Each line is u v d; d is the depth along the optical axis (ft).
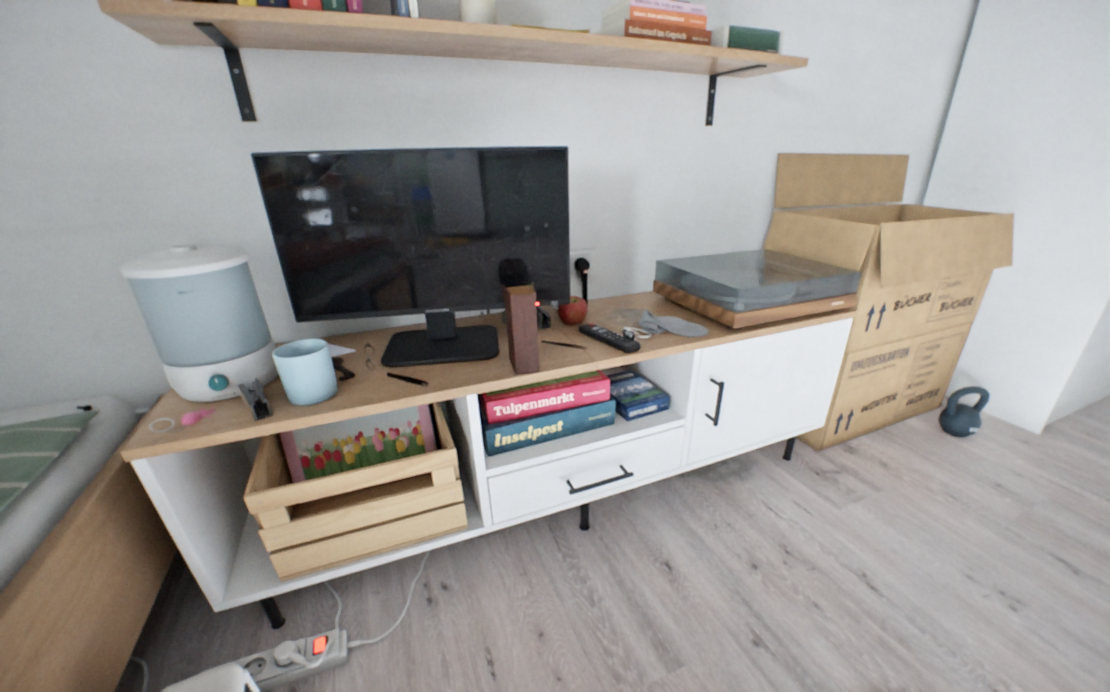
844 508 3.898
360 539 2.799
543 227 2.886
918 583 3.180
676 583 3.244
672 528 3.736
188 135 2.702
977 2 4.750
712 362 3.357
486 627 2.946
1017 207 4.673
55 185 2.548
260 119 2.812
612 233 4.115
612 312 3.808
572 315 3.446
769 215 4.754
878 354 4.390
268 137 2.865
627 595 3.160
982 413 5.276
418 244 2.793
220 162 2.817
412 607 3.082
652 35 2.996
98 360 2.959
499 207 2.787
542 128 3.517
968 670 2.614
